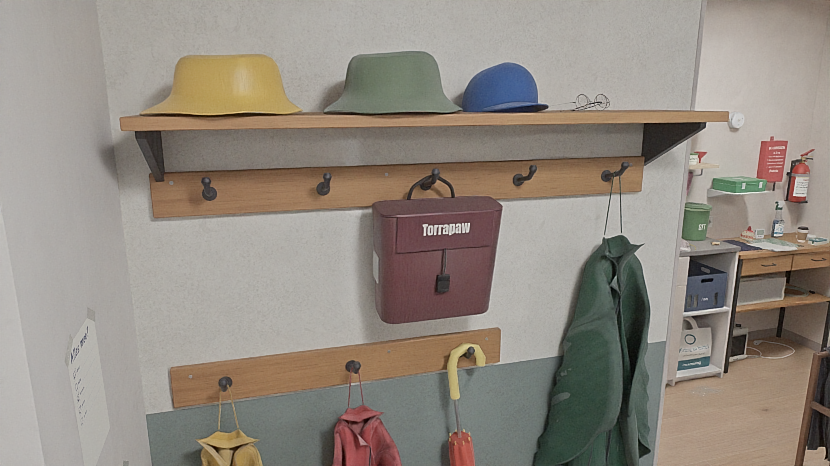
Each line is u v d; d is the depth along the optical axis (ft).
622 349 4.655
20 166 2.119
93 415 2.808
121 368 3.447
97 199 3.164
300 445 4.458
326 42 3.865
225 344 4.116
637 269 4.600
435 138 4.231
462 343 4.474
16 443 2.110
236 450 4.149
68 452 2.423
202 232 3.903
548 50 4.335
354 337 4.391
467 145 4.315
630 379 4.638
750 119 13.203
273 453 4.407
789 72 13.230
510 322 4.762
